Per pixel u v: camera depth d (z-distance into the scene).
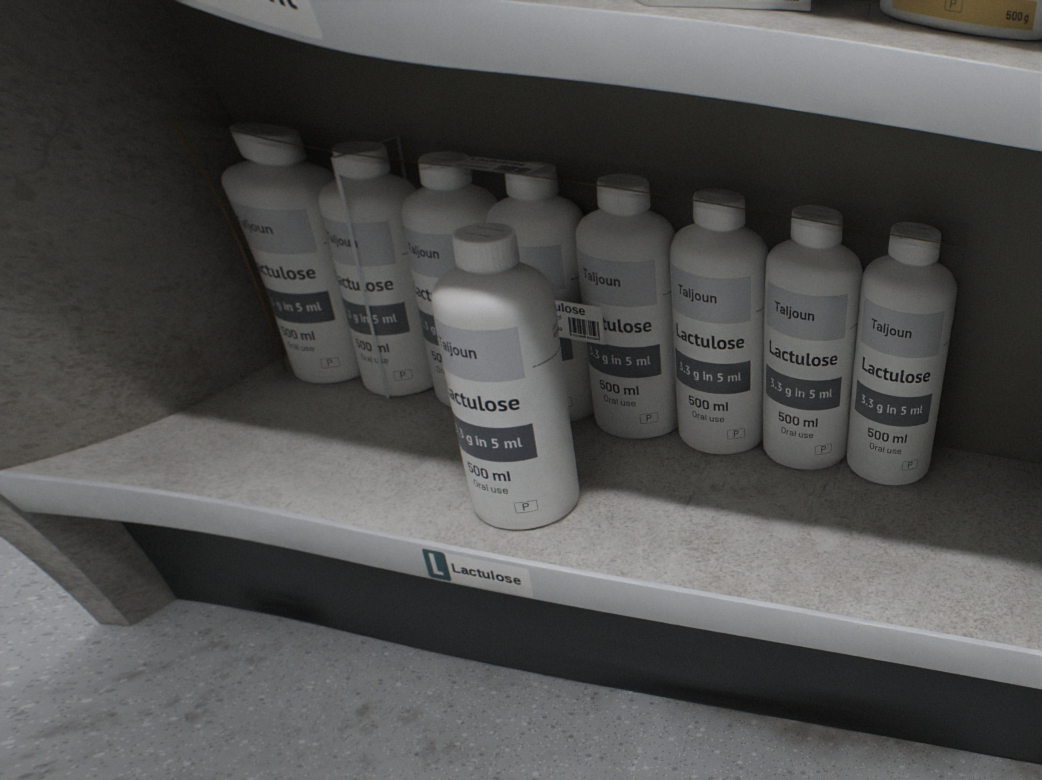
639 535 0.577
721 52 0.349
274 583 0.620
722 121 0.593
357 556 0.549
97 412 0.575
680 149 0.607
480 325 0.474
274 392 0.657
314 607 0.630
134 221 0.579
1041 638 0.547
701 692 0.631
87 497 0.544
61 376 0.558
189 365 0.620
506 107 0.600
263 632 0.628
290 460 0.589
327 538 0.543
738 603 0.533
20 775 0.531
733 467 0.658
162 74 0.590
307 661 0.613
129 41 0.578
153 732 0.552
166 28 0.593
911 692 0.606
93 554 0.589
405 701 0.600
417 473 0.598
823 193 0.615
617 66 0.356
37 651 0.600
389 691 0.604
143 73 0.582
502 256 0.475
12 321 0.540
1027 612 0.566
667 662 0.616
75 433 0.568
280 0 0.355
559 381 0.533
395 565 0.549
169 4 0.590
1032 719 0.608
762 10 0.427
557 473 0.557
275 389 0.660
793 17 0.415
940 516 0.643
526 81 0.588
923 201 0.610
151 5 0.588
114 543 0.598
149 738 0.548
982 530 0.635
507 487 0.540
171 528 0.597
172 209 0.597
